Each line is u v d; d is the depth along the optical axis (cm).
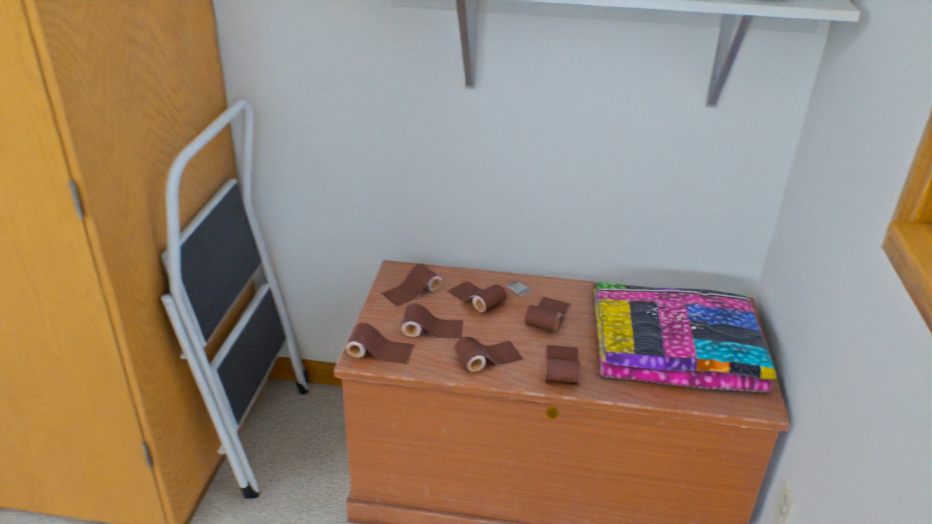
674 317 175.6
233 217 192.4
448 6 169.9
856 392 129.8
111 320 153.2
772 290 184.7
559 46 172.9
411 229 204.1
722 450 165.1
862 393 127.4
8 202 140.9
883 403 119.2
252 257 201.6
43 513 194.6
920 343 109.4
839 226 145.3
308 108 189.9
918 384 108.8
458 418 171.4
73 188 136.0
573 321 183.8
